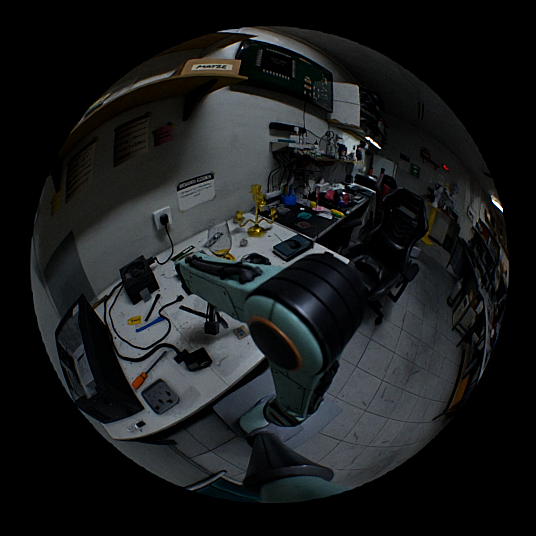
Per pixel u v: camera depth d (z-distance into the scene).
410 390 0.782
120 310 0.511
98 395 0.098
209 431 0.671
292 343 0.085
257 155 0.967
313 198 1.363
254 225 0.934
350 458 0.389
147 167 0.529
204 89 0.345
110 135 0.252
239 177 0.963
